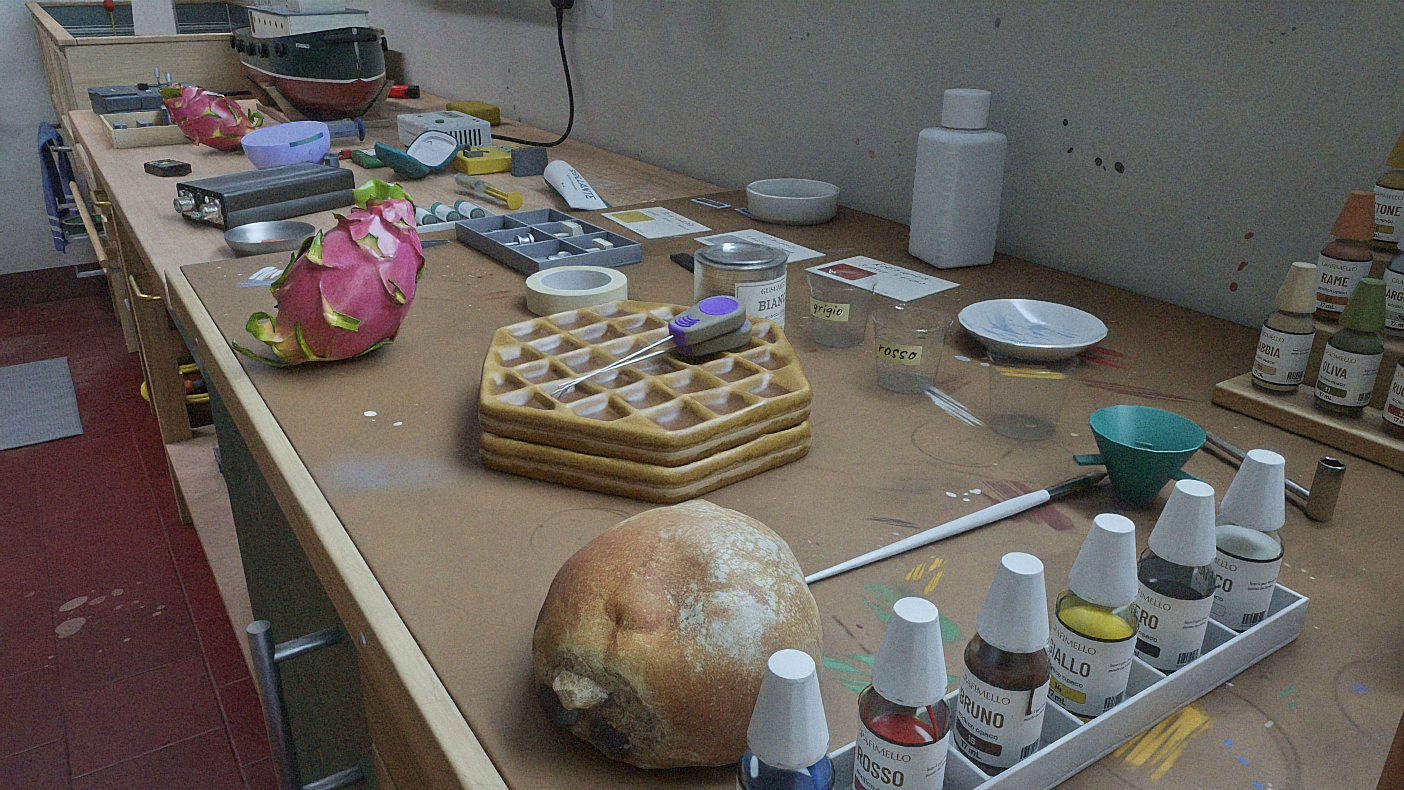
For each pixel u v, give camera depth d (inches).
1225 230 28.09
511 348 22.25
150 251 37.04
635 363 21.57
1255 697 13.92
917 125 36.92
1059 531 17.90
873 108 38.64
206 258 36.25
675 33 48.87
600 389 20.18
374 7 86.54
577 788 12.33
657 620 12.38
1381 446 20.21
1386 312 21.56
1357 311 20.55
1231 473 19.95
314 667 26.08
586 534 17.71
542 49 61.28
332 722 25.40
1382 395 21.62
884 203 39.23
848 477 19.70
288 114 61.98
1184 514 13.13
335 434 21.31
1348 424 20.96
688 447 18.58
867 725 11.05
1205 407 22.86
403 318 25.21
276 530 26.69
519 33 63.52
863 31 38.22
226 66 76.31
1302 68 25.54
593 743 12.93
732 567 12.62
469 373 24.44
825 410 22.59
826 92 40.68
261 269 32.28
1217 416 22.42
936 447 20.92
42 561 75.21
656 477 18.48
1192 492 13.09
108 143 57.61
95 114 67.70
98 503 83.13
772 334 23.24
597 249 33.29
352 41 56.43
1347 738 13.20
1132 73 29.43
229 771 56.09
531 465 19.39
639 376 20.80
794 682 9.69
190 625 68.19
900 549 17.07
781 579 12.89
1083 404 22.97
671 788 12.34
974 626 15.35
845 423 21.97
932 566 16.84
